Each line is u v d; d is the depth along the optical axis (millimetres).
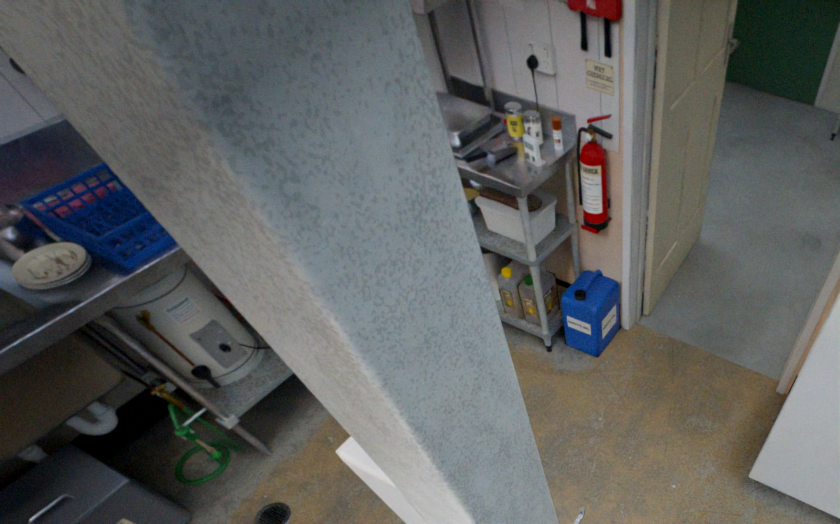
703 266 3058
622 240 2270
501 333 180
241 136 85
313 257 106
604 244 2357
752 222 3312
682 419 2459
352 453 262
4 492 1734
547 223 2171
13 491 1737
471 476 208
